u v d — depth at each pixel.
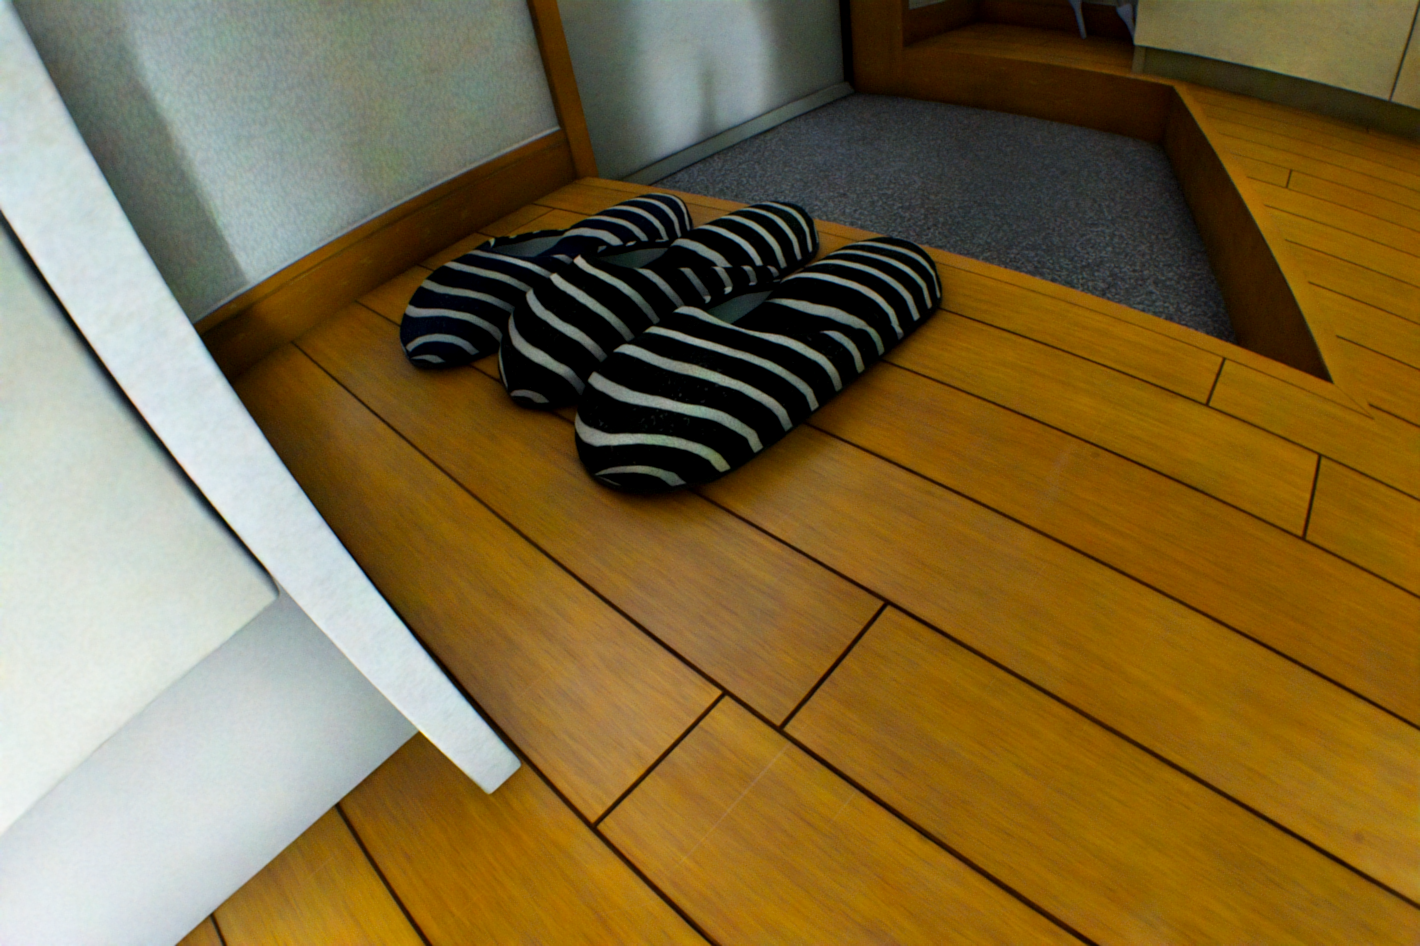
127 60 0.389
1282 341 0.420
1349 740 0.201
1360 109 0.657
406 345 0.494
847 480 0.347
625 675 0.288
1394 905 0.156
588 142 0.736
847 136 1.008
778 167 0.940
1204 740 0.218
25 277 0.104
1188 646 0.247
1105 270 0.627
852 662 0.274
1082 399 0.361
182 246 0.489
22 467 0.117
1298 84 0.703
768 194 0.868
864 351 0.388
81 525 0.132
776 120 1.097
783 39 1.045
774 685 0.273
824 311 0.419
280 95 0.492
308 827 0.254
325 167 0.553
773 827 0.232
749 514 0.341
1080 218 0.715
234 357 0.559
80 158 0.089
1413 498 0.267
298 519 0.153
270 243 0.547
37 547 0.125
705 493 0.357
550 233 0.575
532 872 0.232
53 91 0.081
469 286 0.475
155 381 0.115
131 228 0.101
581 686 0.287
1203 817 0.199
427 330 0.475
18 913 0.161
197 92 0.441
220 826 0.219
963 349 0.409
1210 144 0.626
